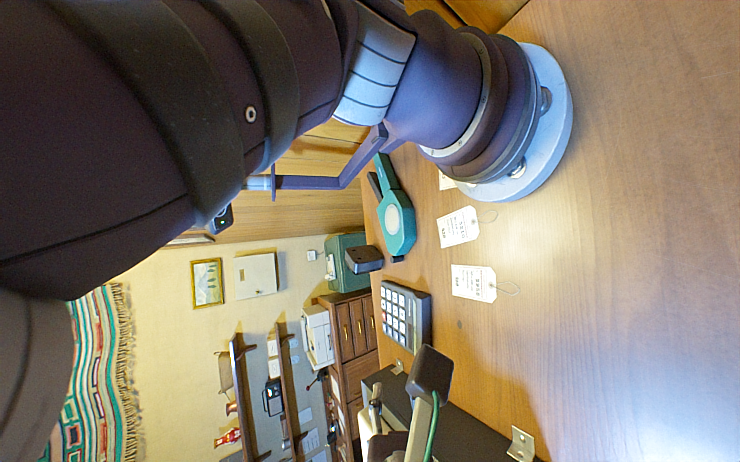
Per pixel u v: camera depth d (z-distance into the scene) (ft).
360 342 5.566
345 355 5.268
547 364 0.732
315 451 5.928
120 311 3.832
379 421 0.574
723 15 0.349
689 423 0.419
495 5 0.727
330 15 0.220
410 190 1.479
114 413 3.489
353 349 5.498
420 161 1.361
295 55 0.177
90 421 3.263
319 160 1.890
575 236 0.640
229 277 5.255
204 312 4.805
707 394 0.396
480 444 0.886
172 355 4.292
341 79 0.282
